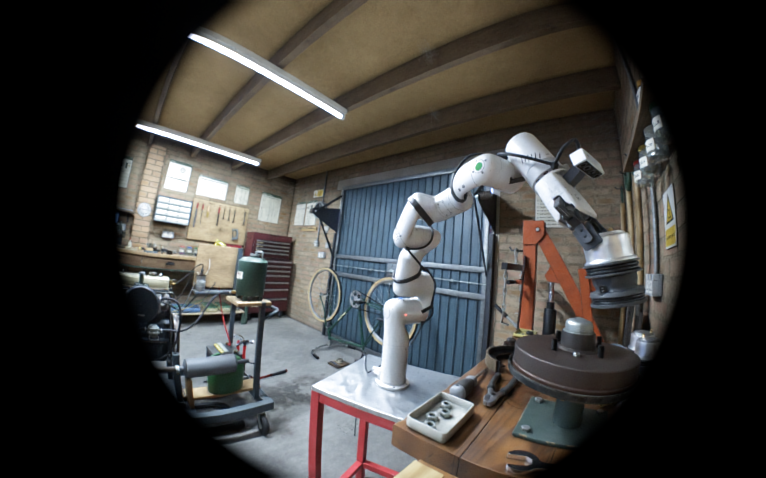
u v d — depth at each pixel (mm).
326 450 1222
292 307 3982
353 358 2631
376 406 712
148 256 2406
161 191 2941
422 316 913
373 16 1263
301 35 1320
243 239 3817
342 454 1208
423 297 921
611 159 1715
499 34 1202
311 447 752
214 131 2434
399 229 788
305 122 2336
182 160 3146
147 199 2726
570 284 1395
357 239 3264
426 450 340
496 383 557
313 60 1629
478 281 2189
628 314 1172
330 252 3592
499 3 1100
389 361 849
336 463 1129
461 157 2531
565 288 1408
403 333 865
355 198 3411
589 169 422
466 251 2316
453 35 1349
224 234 3590
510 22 1170
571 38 1215
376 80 1766
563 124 1970
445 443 340
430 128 2148
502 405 457
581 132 1875
